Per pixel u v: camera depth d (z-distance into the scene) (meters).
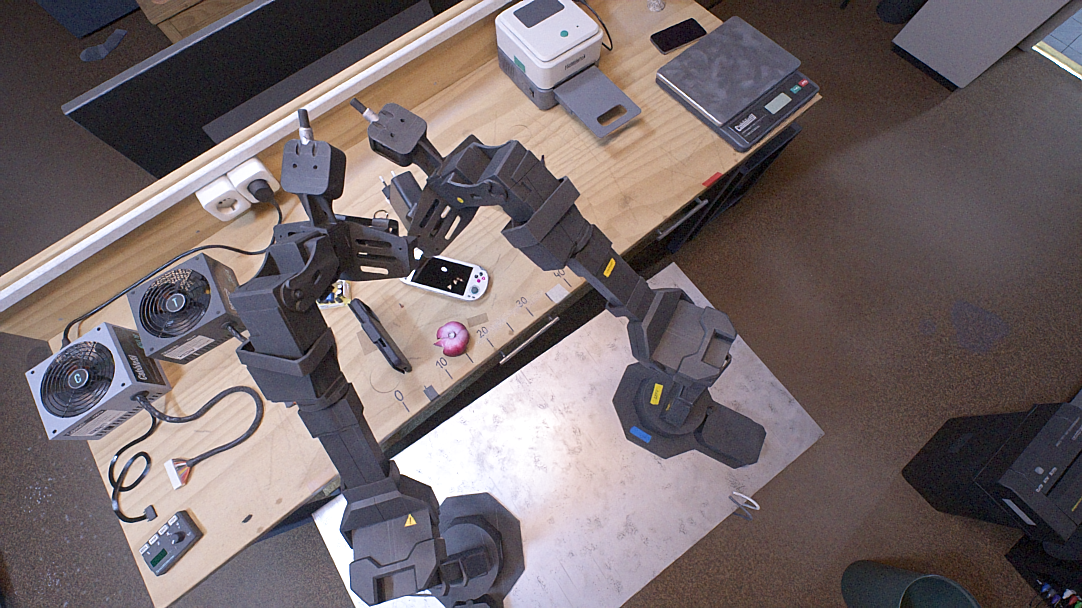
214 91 0.861
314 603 1.393
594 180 0.897
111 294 0.837
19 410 1.634
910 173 1.838
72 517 1.502
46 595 1.423
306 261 0.365
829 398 1.546
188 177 0.753
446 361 0.783
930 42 1.874
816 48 2.083
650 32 1.027
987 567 1.356
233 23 0.792
